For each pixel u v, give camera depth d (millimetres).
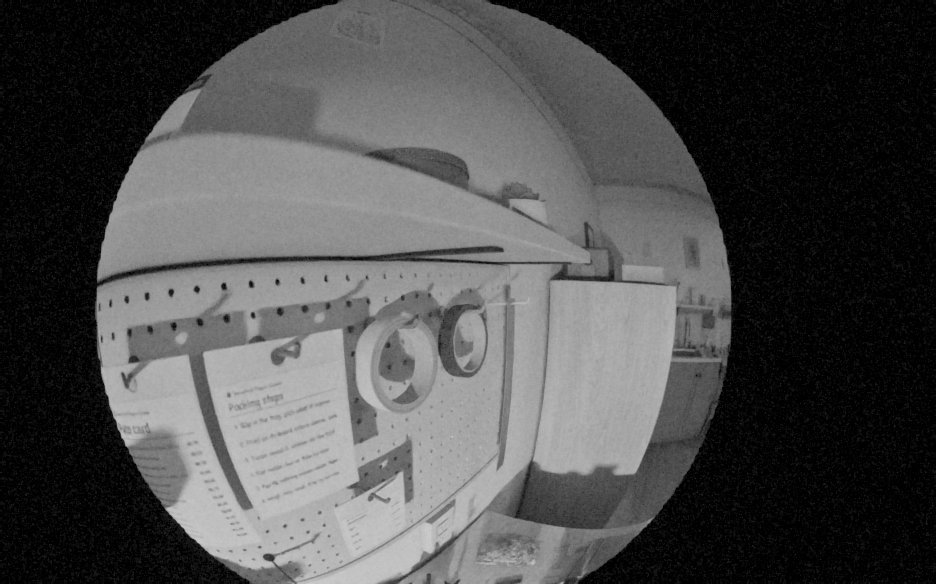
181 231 77
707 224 1392
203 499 130
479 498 637
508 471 769
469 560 467
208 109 162
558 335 859
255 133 217
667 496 790
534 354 810
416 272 374
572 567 313
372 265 319
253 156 61
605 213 2411
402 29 340
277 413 194
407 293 363
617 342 729
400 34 339
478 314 408
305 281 262
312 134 268
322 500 272
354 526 259
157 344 153
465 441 495
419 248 245
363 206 92
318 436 222
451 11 468
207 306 190
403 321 290
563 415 857
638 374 679
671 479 1011
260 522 207
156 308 152
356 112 307
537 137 873
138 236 59
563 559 369
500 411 599
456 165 199
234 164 58
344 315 296
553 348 873
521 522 581
